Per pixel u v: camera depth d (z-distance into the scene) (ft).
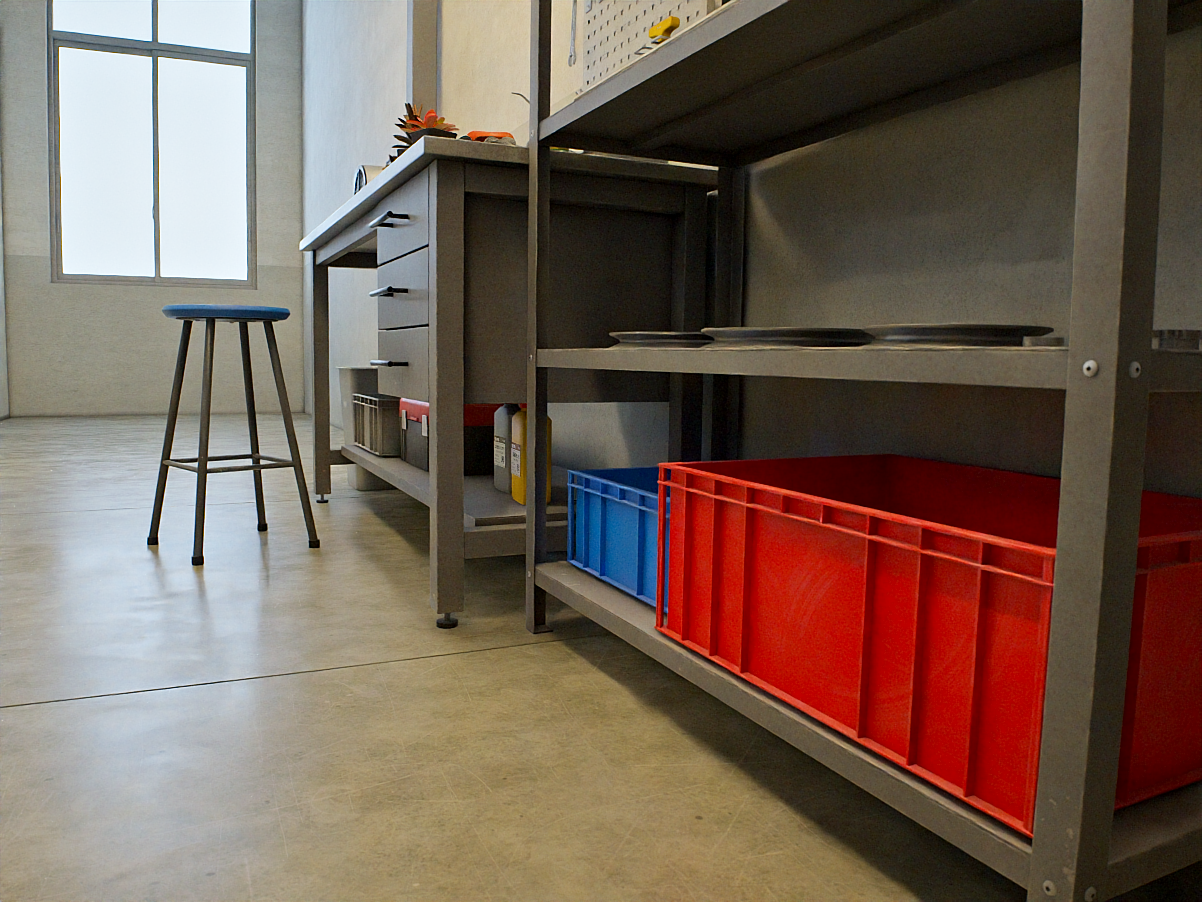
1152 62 1.912
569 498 5.210
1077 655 2.049
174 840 2.910
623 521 4.657
